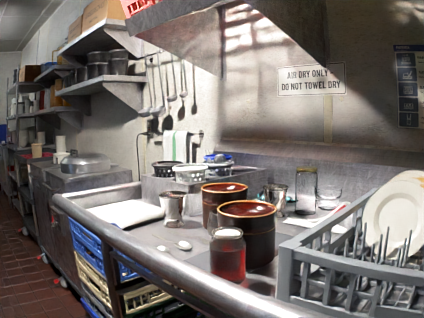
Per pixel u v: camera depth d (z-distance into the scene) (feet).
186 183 3.242
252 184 3.863
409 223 1.881
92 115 8.403
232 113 4.819
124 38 6.099
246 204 2.318
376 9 3.082
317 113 3.836
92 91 7.551
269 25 4.175
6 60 15.793
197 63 4.473
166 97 5.927
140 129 6.662
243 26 4.493
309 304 1.508
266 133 4.416
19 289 6.004
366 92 3.352
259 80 4.405
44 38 12.202
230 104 4.829
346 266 1.357
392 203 2.007
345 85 3.512
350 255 2.078
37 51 13.020
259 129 4.494
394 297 1.474
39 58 12.810
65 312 5.508
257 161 4.296
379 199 2.061
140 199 3.863
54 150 10.433
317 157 3.690
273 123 4.317
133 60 6.666
